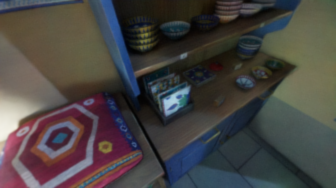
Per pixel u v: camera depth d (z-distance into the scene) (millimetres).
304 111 941
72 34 471
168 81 582
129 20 472
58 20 429
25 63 448
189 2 629
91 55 546
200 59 938
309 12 720
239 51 906
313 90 848
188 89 547
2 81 443
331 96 789
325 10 671
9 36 392
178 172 921
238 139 1385
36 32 418
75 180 332
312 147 997
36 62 462
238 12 645
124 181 416
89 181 338
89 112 480
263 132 1324
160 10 576
